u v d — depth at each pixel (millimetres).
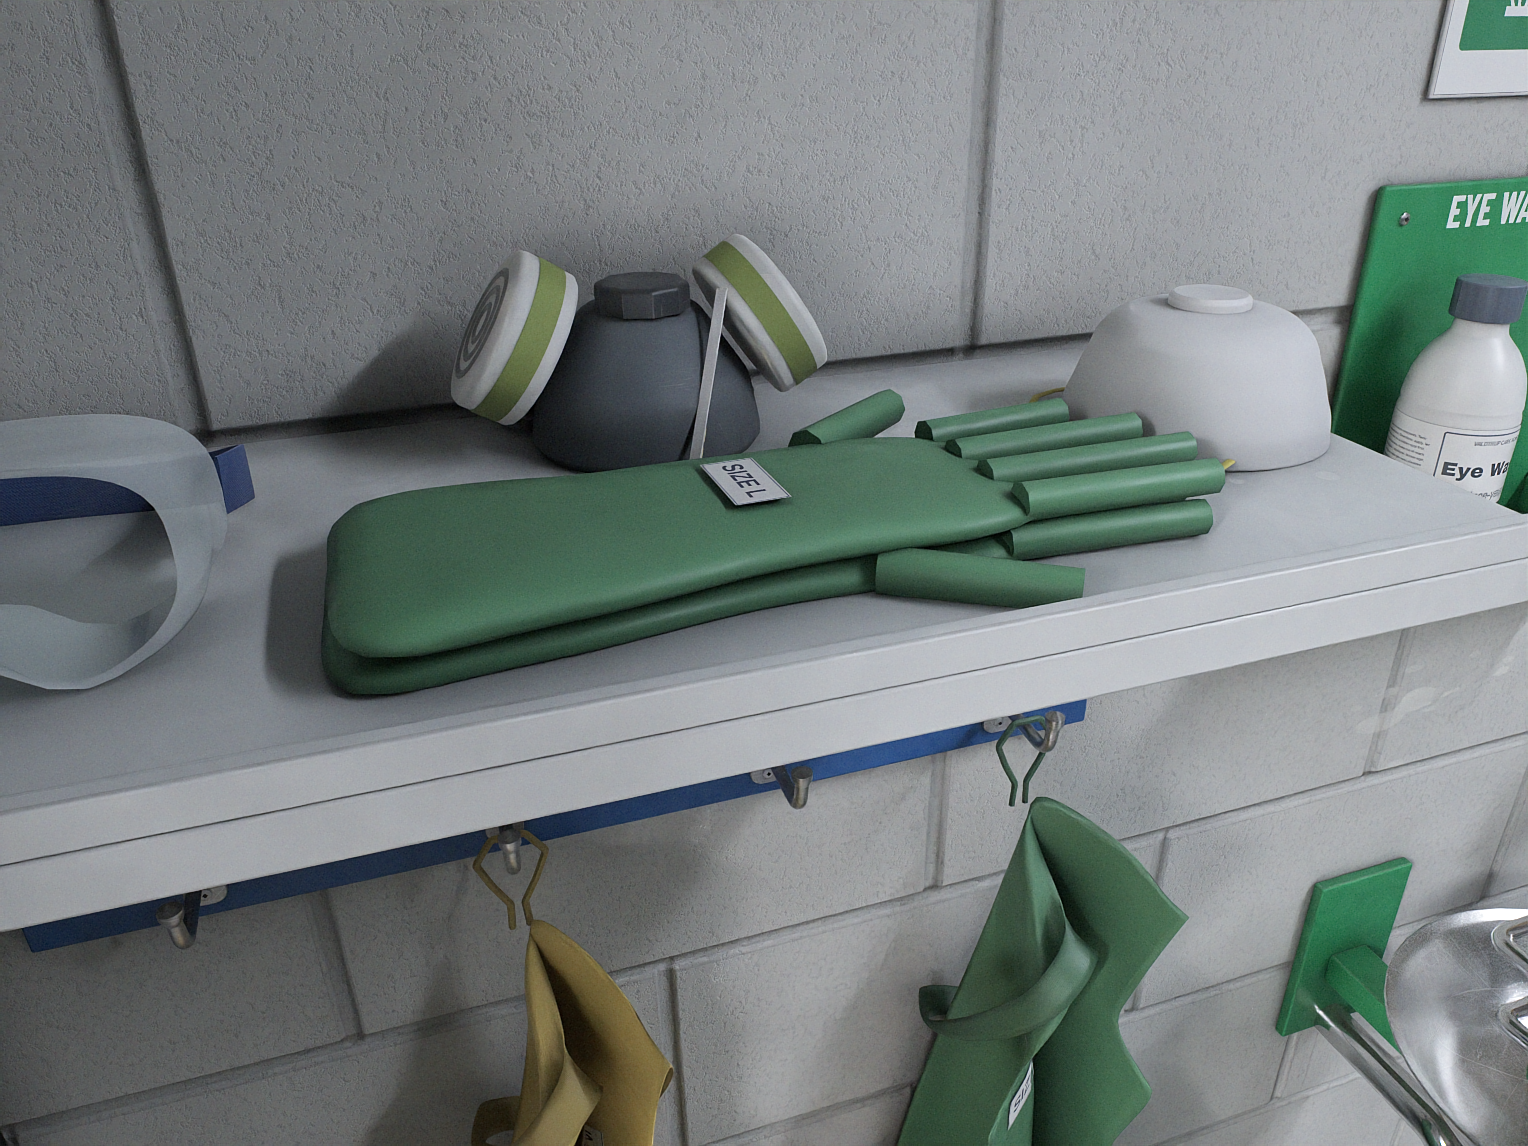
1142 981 942
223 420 517
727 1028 800
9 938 592
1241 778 868
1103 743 800
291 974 660
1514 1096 836
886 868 783
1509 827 1033
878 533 369
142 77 451
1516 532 387
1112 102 593
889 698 327
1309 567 361
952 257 602
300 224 493
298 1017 675
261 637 357
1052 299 632
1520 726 962
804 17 525
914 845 783
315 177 487
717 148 537
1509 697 939
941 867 803
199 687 331
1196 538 414
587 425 471
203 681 334
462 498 389
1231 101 616
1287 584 360
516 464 492
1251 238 658
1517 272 727
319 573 398
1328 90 633
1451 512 431
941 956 842
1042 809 716
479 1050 733
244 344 506
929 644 323
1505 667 919
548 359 456
